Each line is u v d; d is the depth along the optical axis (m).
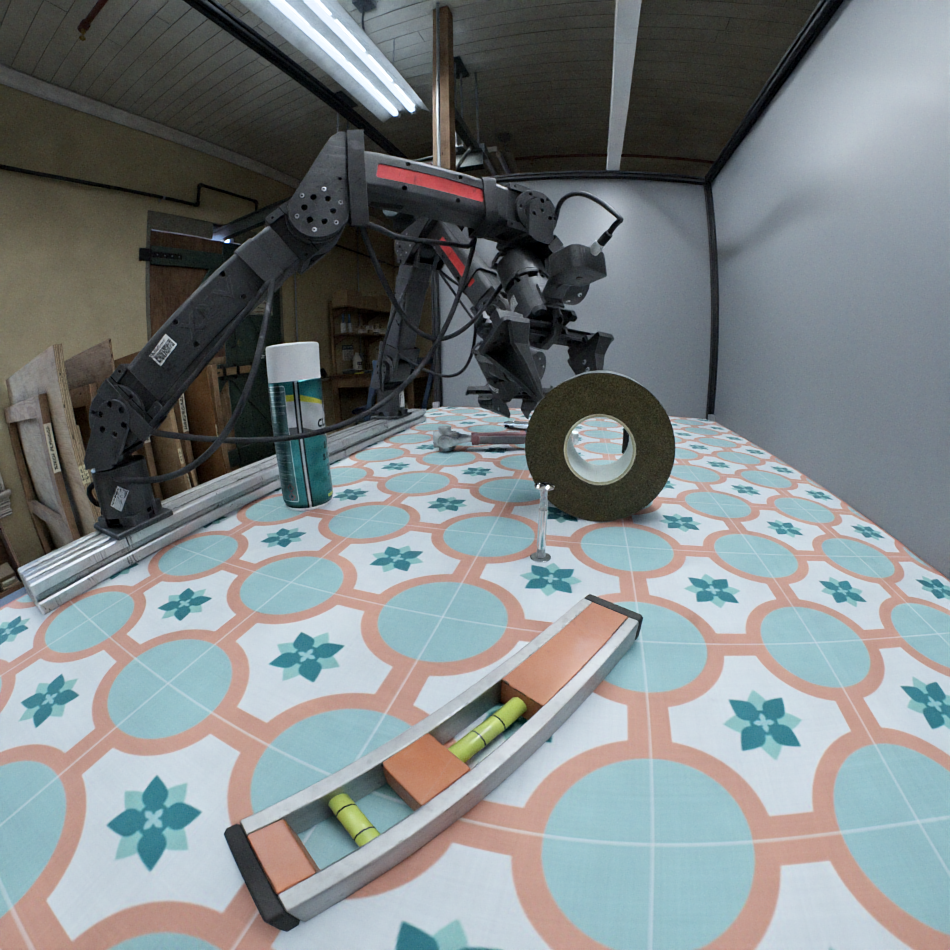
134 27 0.779
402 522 0.390
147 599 0.237
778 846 0.075
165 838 0.082
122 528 0.278
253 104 1.771
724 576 0.263
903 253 0.218
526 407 0.713
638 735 0.145
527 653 0.184
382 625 0.235
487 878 0.089
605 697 0.171
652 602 0.244
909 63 0.121
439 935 0.068
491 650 0.212
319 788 0.109
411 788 0.113
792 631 0.188
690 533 0.339
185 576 0.276
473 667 0.199
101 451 0.251
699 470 0.532
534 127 2.515
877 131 0.192
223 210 2.521
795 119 0.329
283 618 0.236
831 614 0.192
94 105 1.124
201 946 0.051
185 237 2.255
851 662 0.147
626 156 2.711
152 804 0.094
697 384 0.989
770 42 0.971
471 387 0.756
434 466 0.581
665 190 0.839
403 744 0.132
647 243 0.910
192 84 1.349
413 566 0.307
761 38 0.969
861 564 0.239
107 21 0.681
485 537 0.354
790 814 0.084
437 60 1.258
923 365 0.221
